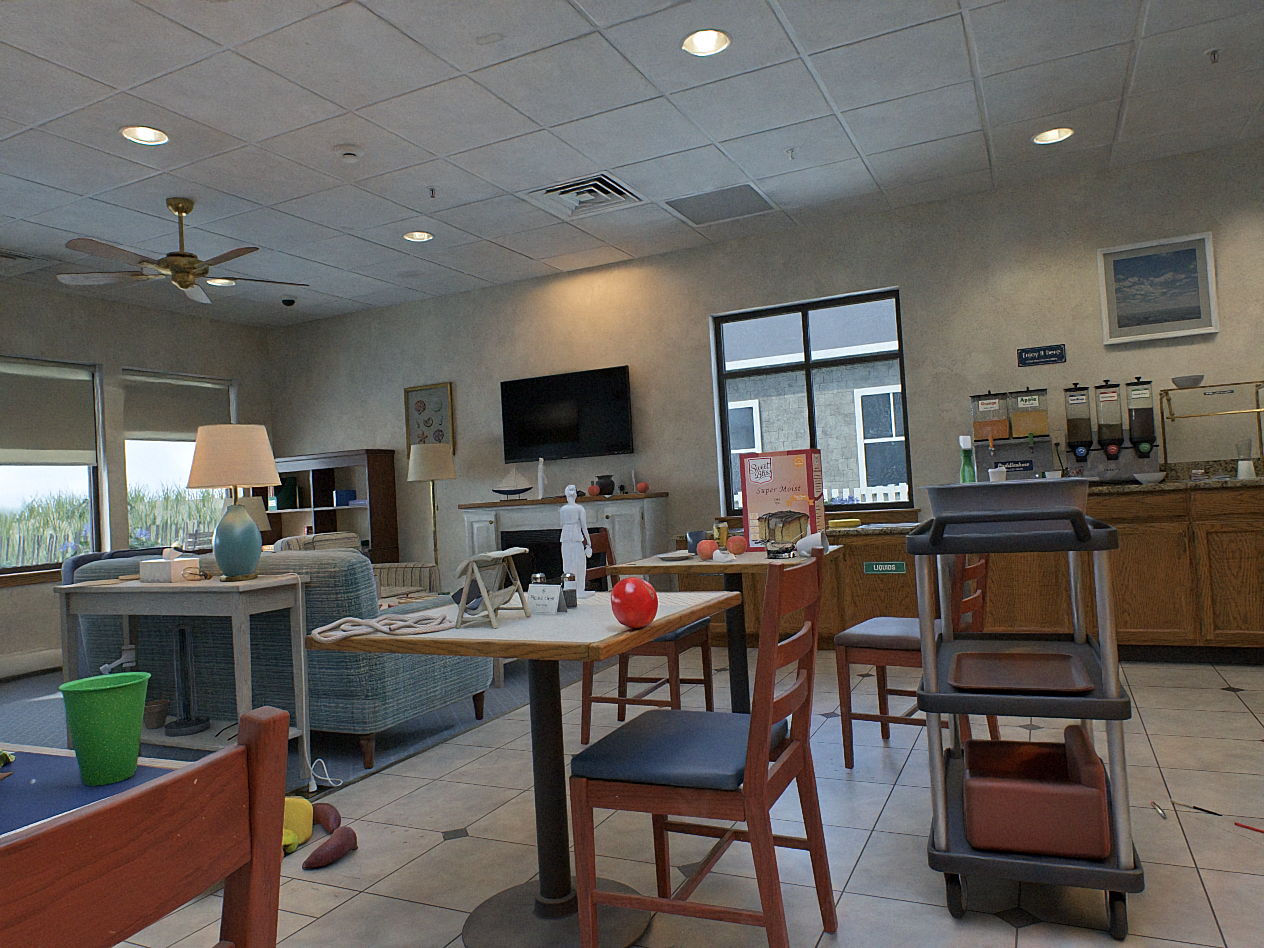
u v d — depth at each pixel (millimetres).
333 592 3314
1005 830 1924
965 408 5285
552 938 1927
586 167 4476
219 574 3583
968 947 1844
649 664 5079
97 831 506
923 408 5393
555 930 1954
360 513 7401
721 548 3705
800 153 4456
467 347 6929
